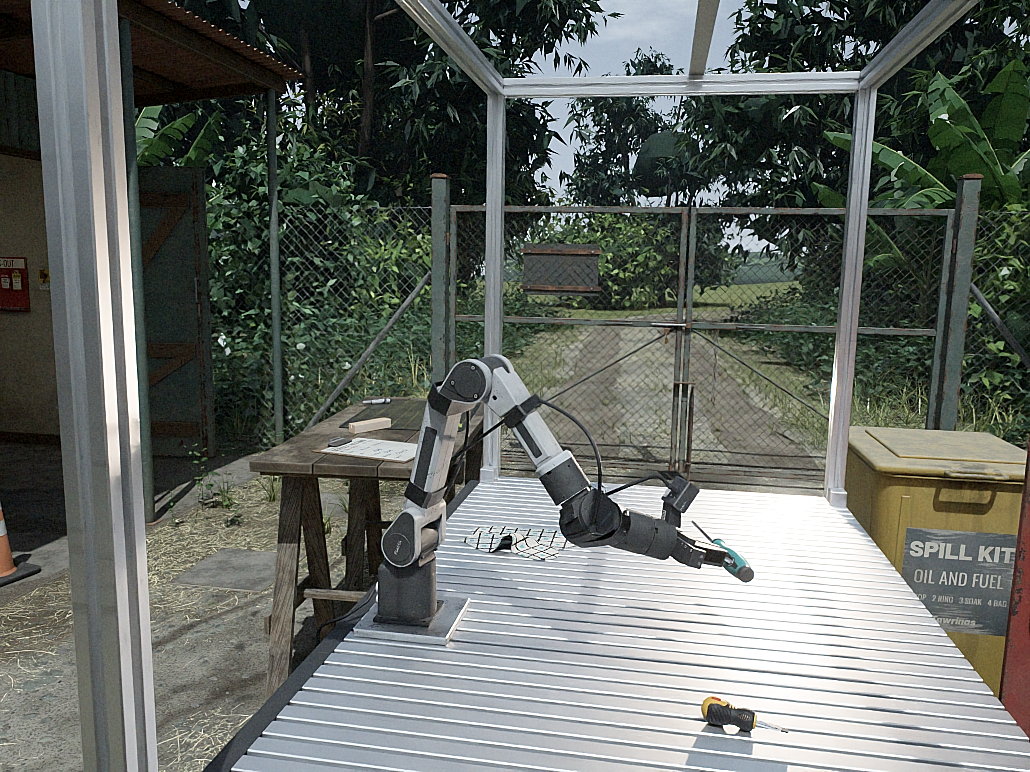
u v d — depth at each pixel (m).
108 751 0.633
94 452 0.586
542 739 0.921
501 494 1.924
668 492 1.125
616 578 1.410
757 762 0.886
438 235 5.204
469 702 0.997
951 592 2.156
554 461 1.065
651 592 1.357
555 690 1.040
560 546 1.560
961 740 0.937
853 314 1.848
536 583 1.380
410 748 0.899
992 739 0.940
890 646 1.172
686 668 1.094
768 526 1.721
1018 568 1.236
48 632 2.903
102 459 0.585
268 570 3.514
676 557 1.082
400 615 1.193
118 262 0.588
